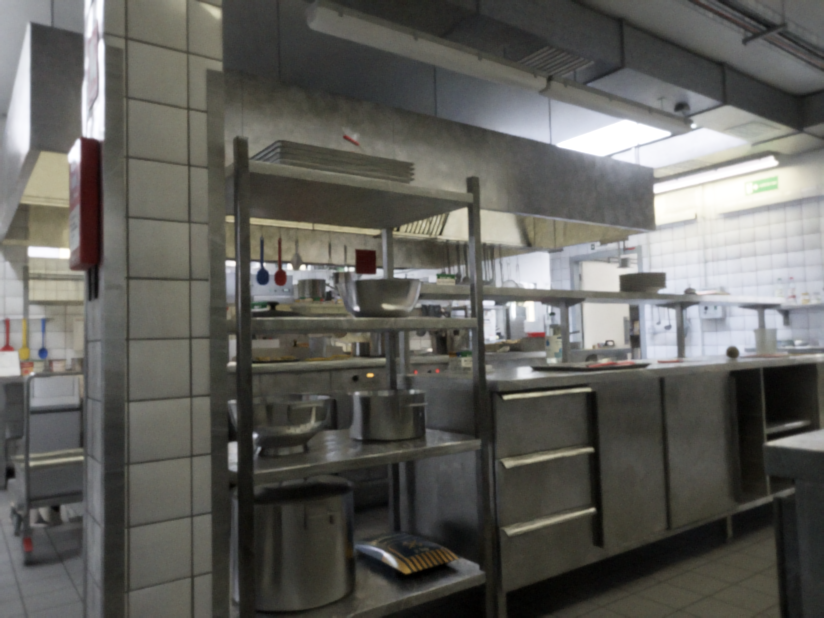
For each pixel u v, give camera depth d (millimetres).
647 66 4255
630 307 9494
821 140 5822
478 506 2198
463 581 2110
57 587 2818
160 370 1609
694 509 2908
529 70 3769
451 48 3426
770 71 5031
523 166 4729
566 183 5001
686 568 2835
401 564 2143
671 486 2815
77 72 3003
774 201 6399
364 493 4000
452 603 2523
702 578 2715
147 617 1557
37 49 2912
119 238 1569
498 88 5209
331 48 4425
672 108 4886
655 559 2958
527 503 2293
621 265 5896
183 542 1617
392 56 4574
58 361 5465
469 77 4976
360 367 3922
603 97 4174
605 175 5294
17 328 5490
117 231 1567
